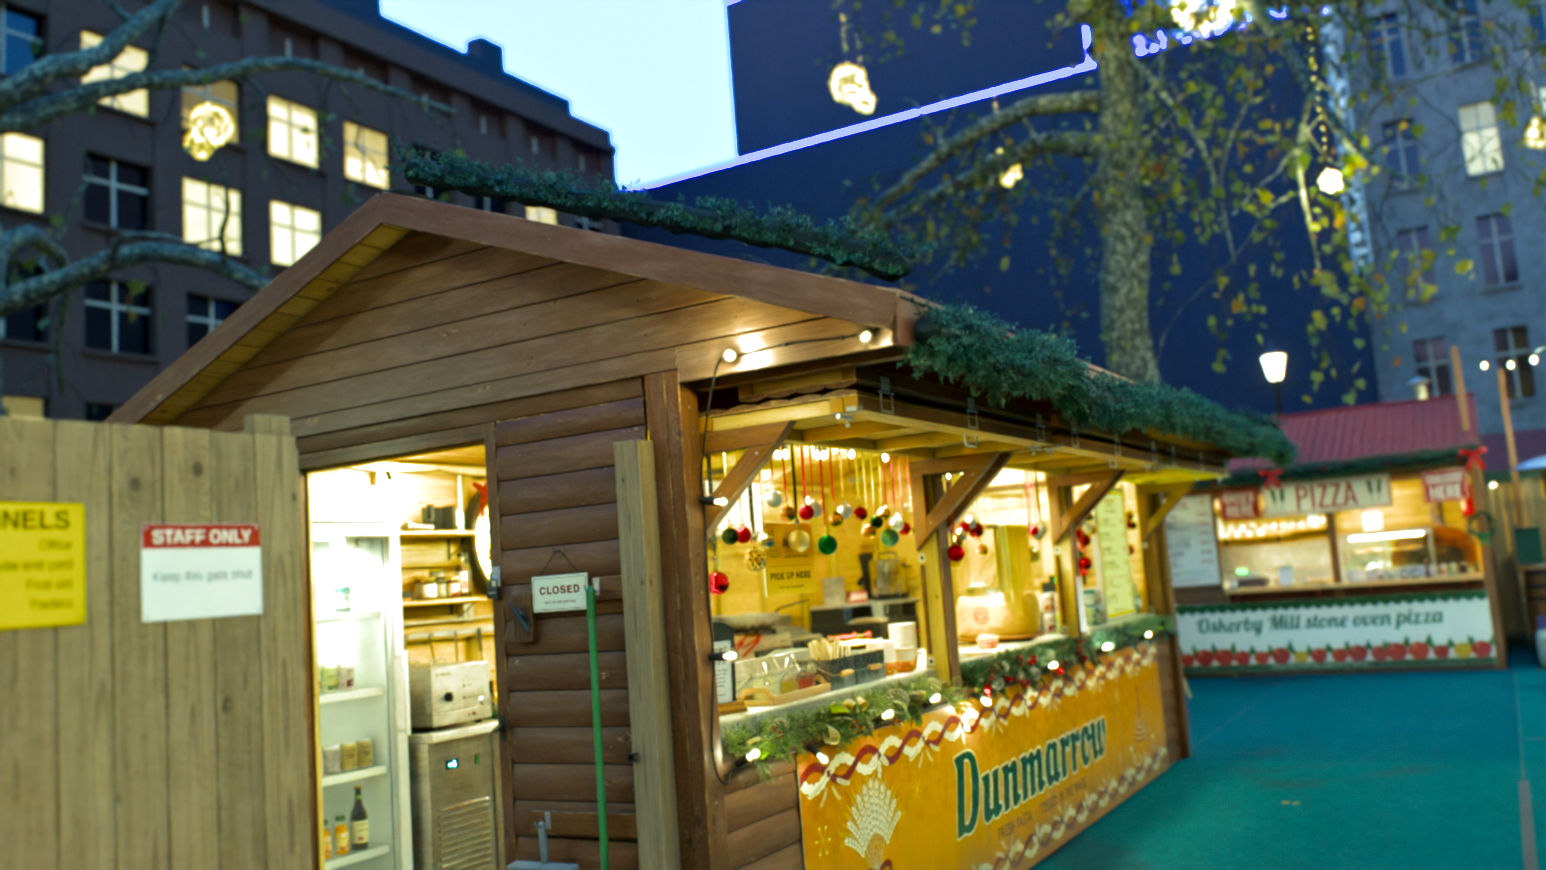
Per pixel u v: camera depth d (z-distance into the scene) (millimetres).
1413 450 12437
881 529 9889
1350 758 8127
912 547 9793
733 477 3792
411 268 4332
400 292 4351
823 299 3254
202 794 2370
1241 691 12341
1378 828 6124
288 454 2641
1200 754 8753
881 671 4995
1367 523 15471
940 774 5097
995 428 4573
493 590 4032
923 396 4028
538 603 3937
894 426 4185
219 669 2436
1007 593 6504
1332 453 13091
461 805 5273
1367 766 7796
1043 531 7024
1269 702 11319
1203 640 13911
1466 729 8926
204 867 2354
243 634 2492
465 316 4188
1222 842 6090
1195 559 14009
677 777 3636
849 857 4350
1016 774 5835
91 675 2216
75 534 2219
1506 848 5548
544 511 3994
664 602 3700
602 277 3907
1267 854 5785
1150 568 8749
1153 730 8035
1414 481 15244
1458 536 14307
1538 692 10568
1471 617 12620
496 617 4050
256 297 4398
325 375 4515
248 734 2473
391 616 5198
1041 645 6380
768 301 3338
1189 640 13987
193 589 2405
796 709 4296
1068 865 5872
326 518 4972
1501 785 6905
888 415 3780
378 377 4377
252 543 2532
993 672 5568
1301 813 6600
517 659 4005
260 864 2459
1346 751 8406
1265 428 8034
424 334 4279
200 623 2413
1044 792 6132
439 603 6012
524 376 4031
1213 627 13867
